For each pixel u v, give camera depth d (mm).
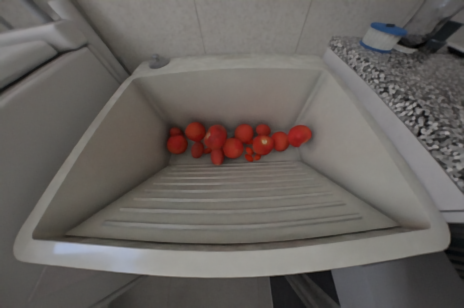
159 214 196
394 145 188
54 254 112
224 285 679
